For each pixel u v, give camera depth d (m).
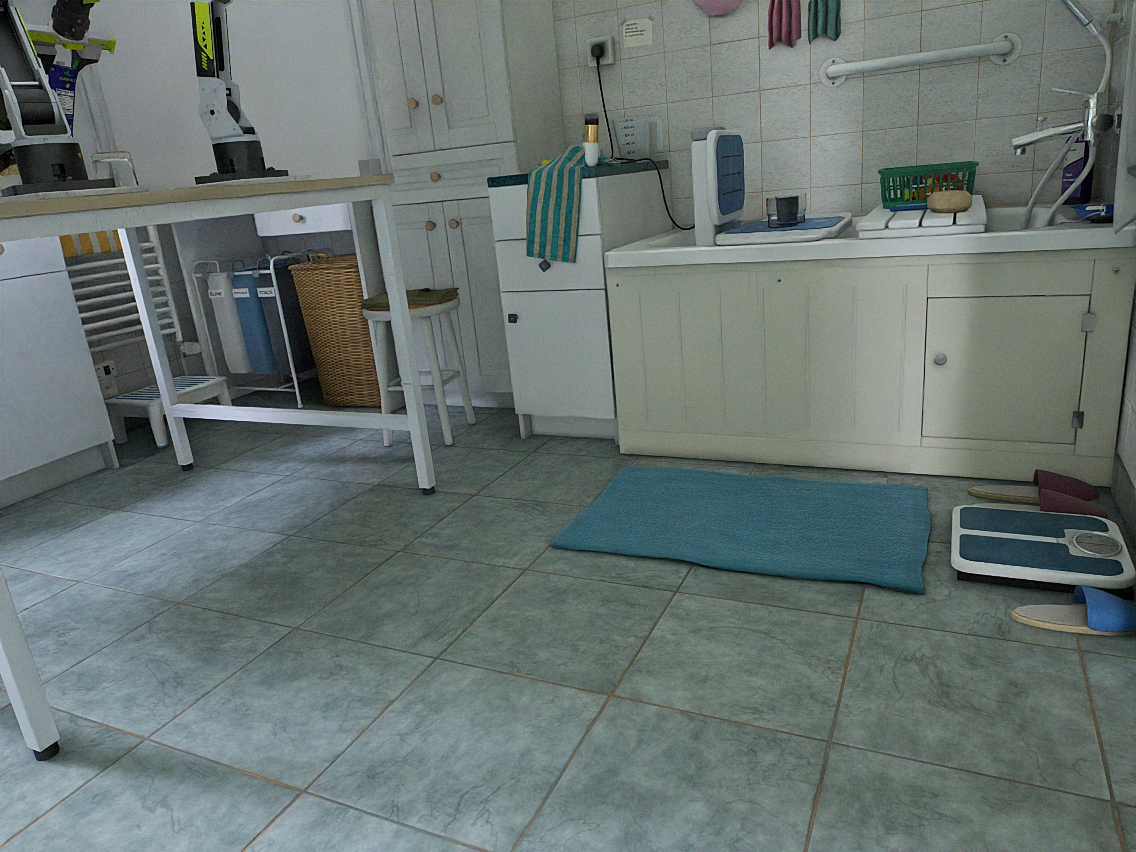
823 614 1.413
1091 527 1.524
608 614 1.481
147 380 3.127
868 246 1.825
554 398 2.397
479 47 2.420
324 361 3.065
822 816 0.987
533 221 2.199
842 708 1.173
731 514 1.823
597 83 2.673
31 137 1.240
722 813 1.007
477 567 1.712
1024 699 1.153
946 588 1.456
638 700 1.237
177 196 1.383
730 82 2.493
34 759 1.237
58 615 1.684
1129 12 1.871
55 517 2.248
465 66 2.459
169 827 1.074
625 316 2.159
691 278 2.046
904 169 2.055
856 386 1.954
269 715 1.288
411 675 1.356
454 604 1.571
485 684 1.312
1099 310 1.687
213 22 1.574
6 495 2.375
